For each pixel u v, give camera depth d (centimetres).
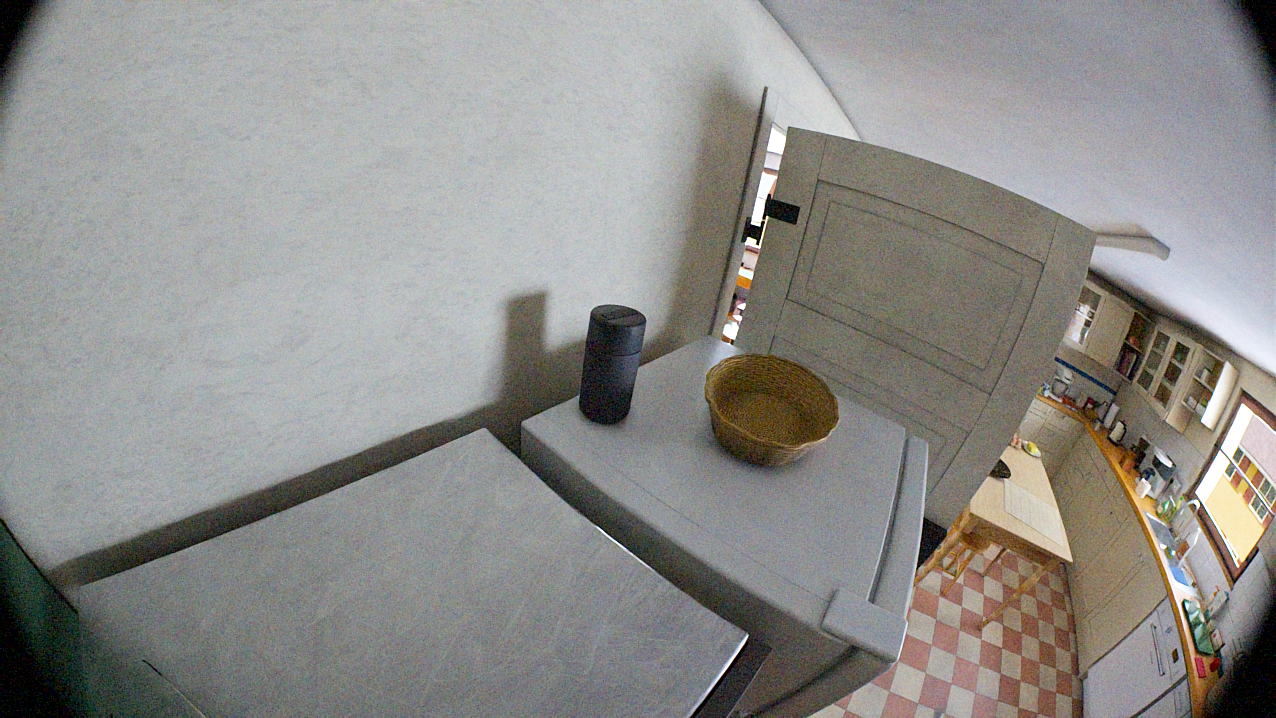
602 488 46.5
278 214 25.9
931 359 80.1
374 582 27.3
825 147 86.9
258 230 24.8
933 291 76.8
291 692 14.1
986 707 85.4
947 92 77.8
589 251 63.0
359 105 28.0
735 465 53.9
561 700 22.5
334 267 32.9
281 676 14.8
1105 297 201.2
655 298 84.3
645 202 69.0
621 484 47.4
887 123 139.3
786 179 96.3
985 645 121.9
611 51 48.3
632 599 32.9
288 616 20.1
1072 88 36.2
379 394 42.4
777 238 102.2
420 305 43.2
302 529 28.8
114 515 12.4
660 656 27.6
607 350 52.2
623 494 45.9
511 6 34.3
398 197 35.8
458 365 51.1
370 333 38.9
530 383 64.1
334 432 38.3
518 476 45.2
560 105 46.7
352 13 22.3
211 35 12.6
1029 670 94.1
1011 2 27.7
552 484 53.6
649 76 56.1
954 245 71.0
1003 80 53.1
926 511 83.8
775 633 34.3
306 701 14.2
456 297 47.0
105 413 12.7
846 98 126.7
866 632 28.8
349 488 36.0
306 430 35.0
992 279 65.9
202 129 16.3
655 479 49.2
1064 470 224.6
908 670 121.1
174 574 15.3
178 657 9.0
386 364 42.0
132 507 15.0
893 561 39.3
